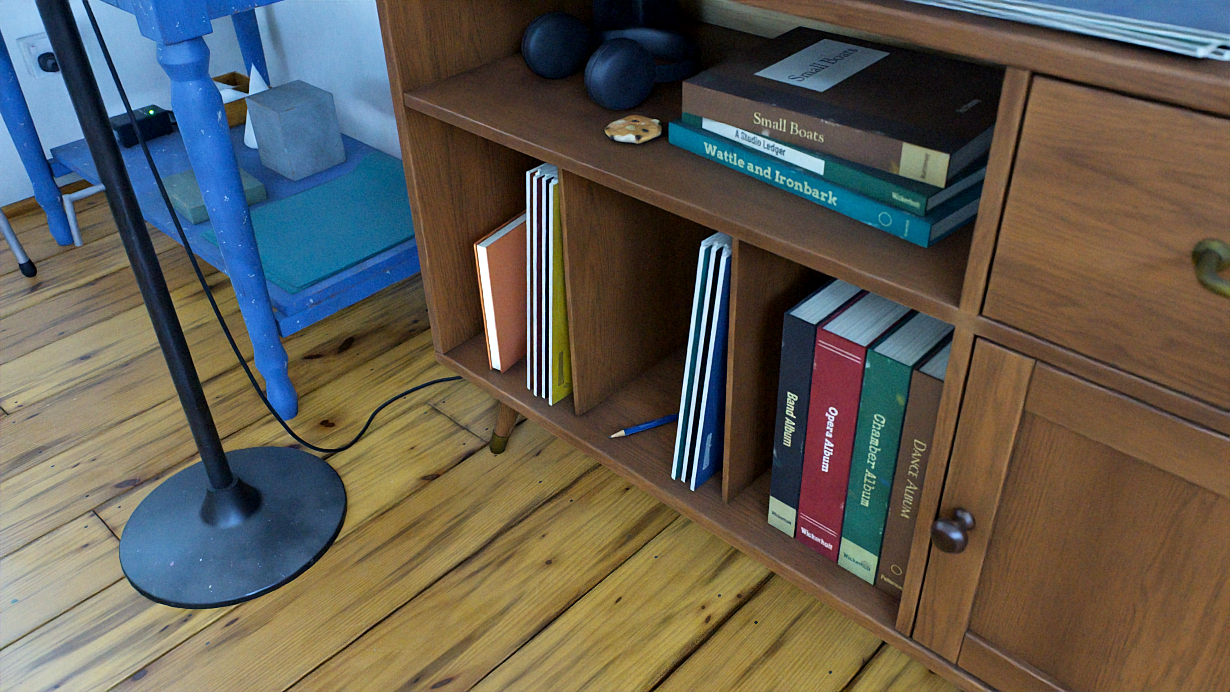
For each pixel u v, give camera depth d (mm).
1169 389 652
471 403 1525
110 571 1266
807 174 878
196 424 1213
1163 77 566
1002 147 657
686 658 1142
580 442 1189
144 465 1430
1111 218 627
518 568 1250
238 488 1286
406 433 1471
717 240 936
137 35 2144
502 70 1178
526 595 1214
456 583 1233
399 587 1231
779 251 835
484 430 1472
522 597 1212
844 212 859
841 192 853
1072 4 613
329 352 1646
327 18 2007
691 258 1270
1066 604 799
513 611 1195
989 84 909
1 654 1166
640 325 1244
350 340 1673
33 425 1514
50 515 1353
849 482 950
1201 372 631
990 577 844
